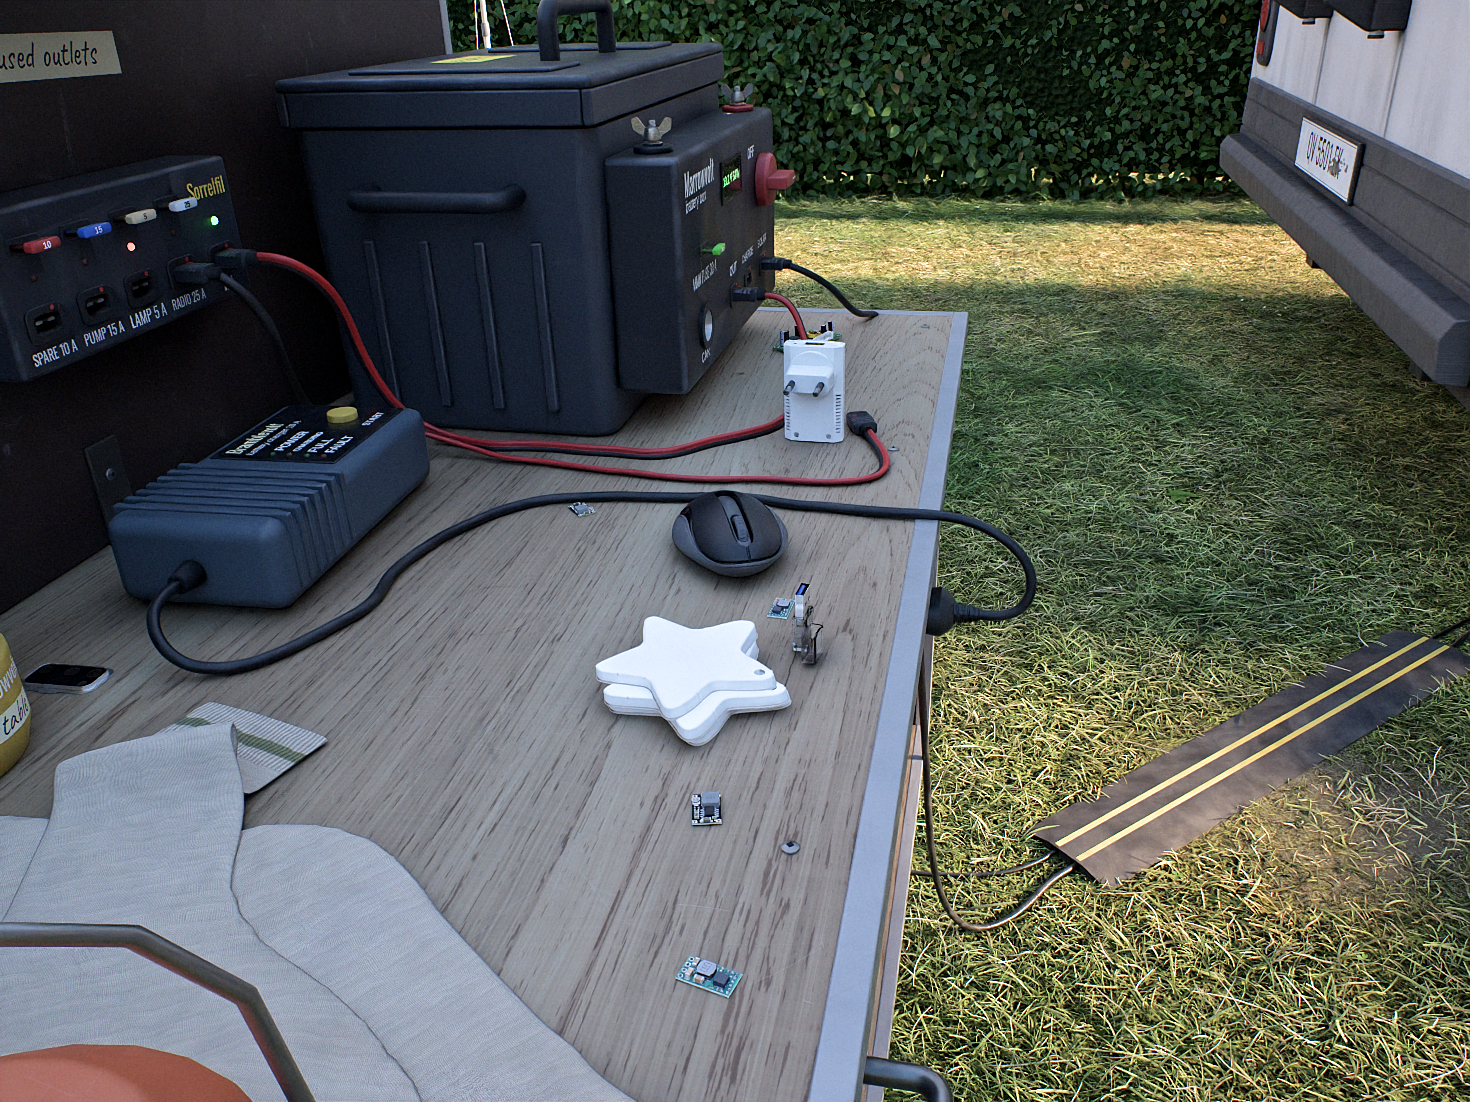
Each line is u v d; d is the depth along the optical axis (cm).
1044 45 509.9
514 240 75.4
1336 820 153.2
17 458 60.7
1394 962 131.1
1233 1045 122.3
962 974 132.1
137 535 58.1
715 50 96.2
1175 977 130.7
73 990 36.9
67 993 36.8
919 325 103.8
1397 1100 115.8
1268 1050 121.5
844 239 492.9
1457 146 192.5
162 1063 17.1
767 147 97.0
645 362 78.6
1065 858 148.0
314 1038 34.4
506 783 46.4
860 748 47.7
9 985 37.2
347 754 48.5
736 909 39.7
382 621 58.5
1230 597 206.6
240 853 42.7
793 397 77.7
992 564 221.4
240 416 78.6
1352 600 203.2
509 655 55.2
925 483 71.7
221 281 65.7
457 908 40.2
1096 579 215.5
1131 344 344.9
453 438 80.0
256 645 56.8
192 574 57.5
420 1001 36.1
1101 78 510.1
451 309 78.8
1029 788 161.5
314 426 69.3
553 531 67.5
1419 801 155.5
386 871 41.6
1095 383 310.0
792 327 104.5
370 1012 35.8
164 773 45.0
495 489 73.3
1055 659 188.0
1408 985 128.7
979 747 170.4
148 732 50.4
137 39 67.0
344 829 44.2
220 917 39.4
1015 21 508.6
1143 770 163.6
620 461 76.9
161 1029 35.5
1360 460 260.9
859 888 40.3
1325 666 186.7
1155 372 316.3
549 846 42.9
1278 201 281.4
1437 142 201.6
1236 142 346.4
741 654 51.4
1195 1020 123.6
